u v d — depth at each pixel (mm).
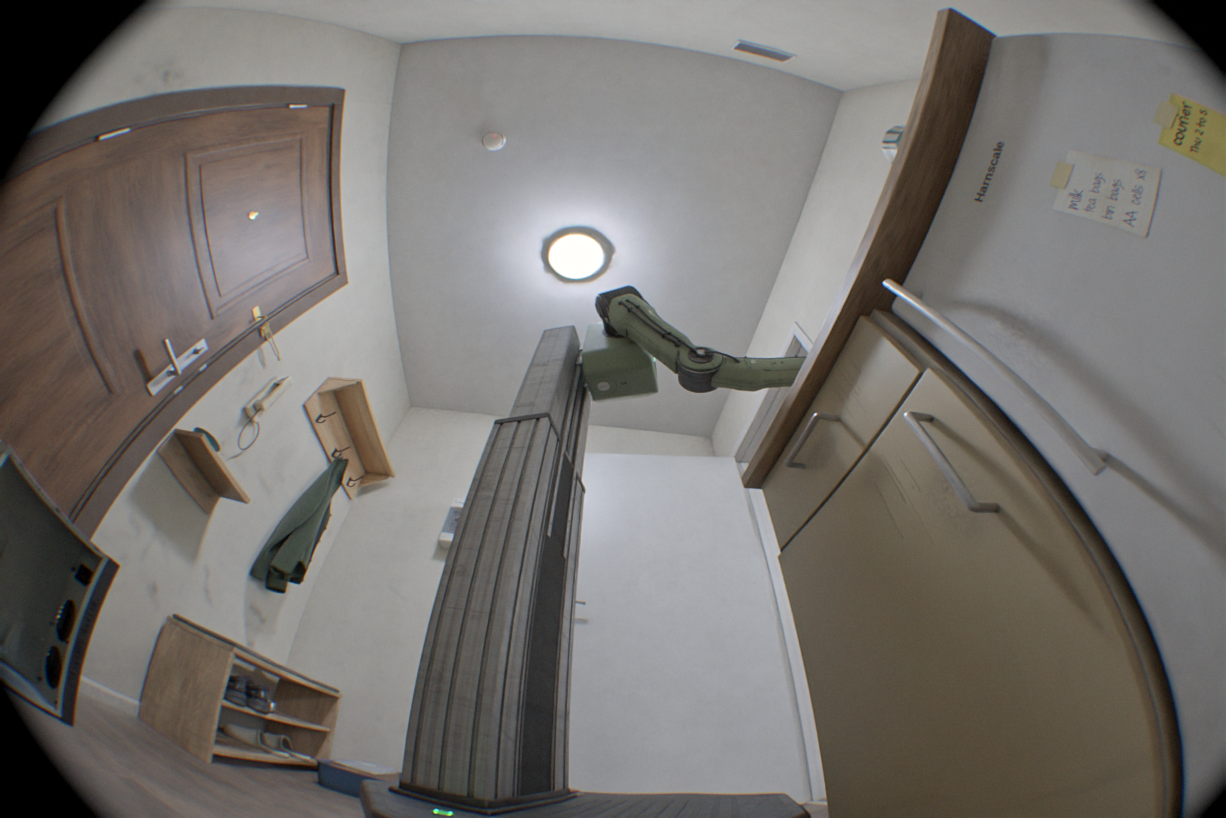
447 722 342
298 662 1210
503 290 2133
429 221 1790
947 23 189
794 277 1910
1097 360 197
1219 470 89
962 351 350
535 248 1967
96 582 255
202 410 849
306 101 748
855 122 1272
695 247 1999
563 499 774
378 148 1373
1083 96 117
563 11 820
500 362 2483
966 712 225
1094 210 169
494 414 2792
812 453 602
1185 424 120
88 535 359
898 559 382
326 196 1185
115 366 467
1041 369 254
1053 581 199
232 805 207
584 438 1044
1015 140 224
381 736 1086
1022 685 187
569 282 2124
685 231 1933
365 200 1480
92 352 375
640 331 933
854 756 326
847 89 1261
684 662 1453
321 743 923
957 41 207
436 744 315
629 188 1756
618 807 351
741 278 2131
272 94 578
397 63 1087
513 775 332
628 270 2088
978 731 202
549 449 747
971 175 300
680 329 2366
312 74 683
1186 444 119
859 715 352
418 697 364
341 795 609
